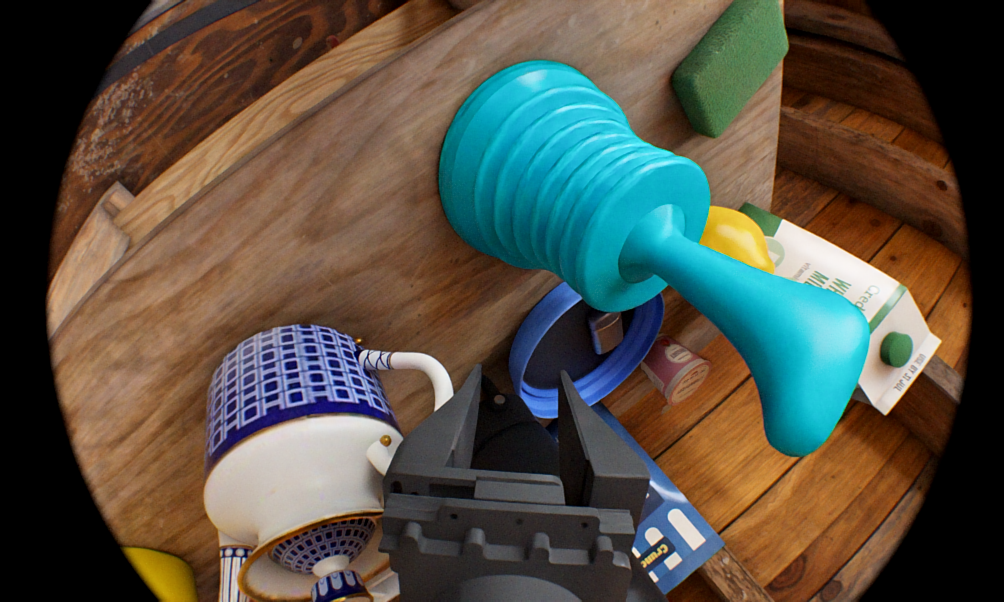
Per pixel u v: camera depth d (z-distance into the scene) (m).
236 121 0.677
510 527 0.120
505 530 0.120
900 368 0.325
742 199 0.439
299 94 0.706
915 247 0.715
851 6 0.943
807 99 1.094
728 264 0.163
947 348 0.583
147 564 0.280
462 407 0.169
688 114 0.319
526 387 0.416
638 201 0.177
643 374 0.562
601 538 0.119
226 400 0.196
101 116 0.647
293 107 0.713
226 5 0.538
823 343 0.124
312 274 0.247
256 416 0.182
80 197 0.697
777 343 0.133
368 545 0.209
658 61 0.282
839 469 0.566
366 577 0.207
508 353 0.386
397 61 0.204
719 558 0.452
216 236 0.206
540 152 0.205
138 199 0.656
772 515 0.569
